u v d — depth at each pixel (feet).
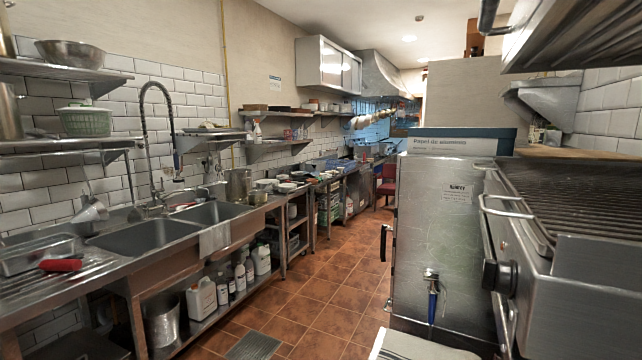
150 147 7.200
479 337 3.108
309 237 11.835
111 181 6.461
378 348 2.969
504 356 0.948
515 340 0.950
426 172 3.020
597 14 1.170
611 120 3.585
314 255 11.248
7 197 4.988
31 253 4.511
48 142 4.509
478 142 3.050
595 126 4.005
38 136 4.990
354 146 18.758
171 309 6.541
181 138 7.610
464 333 3.173
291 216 10.465
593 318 0.731
